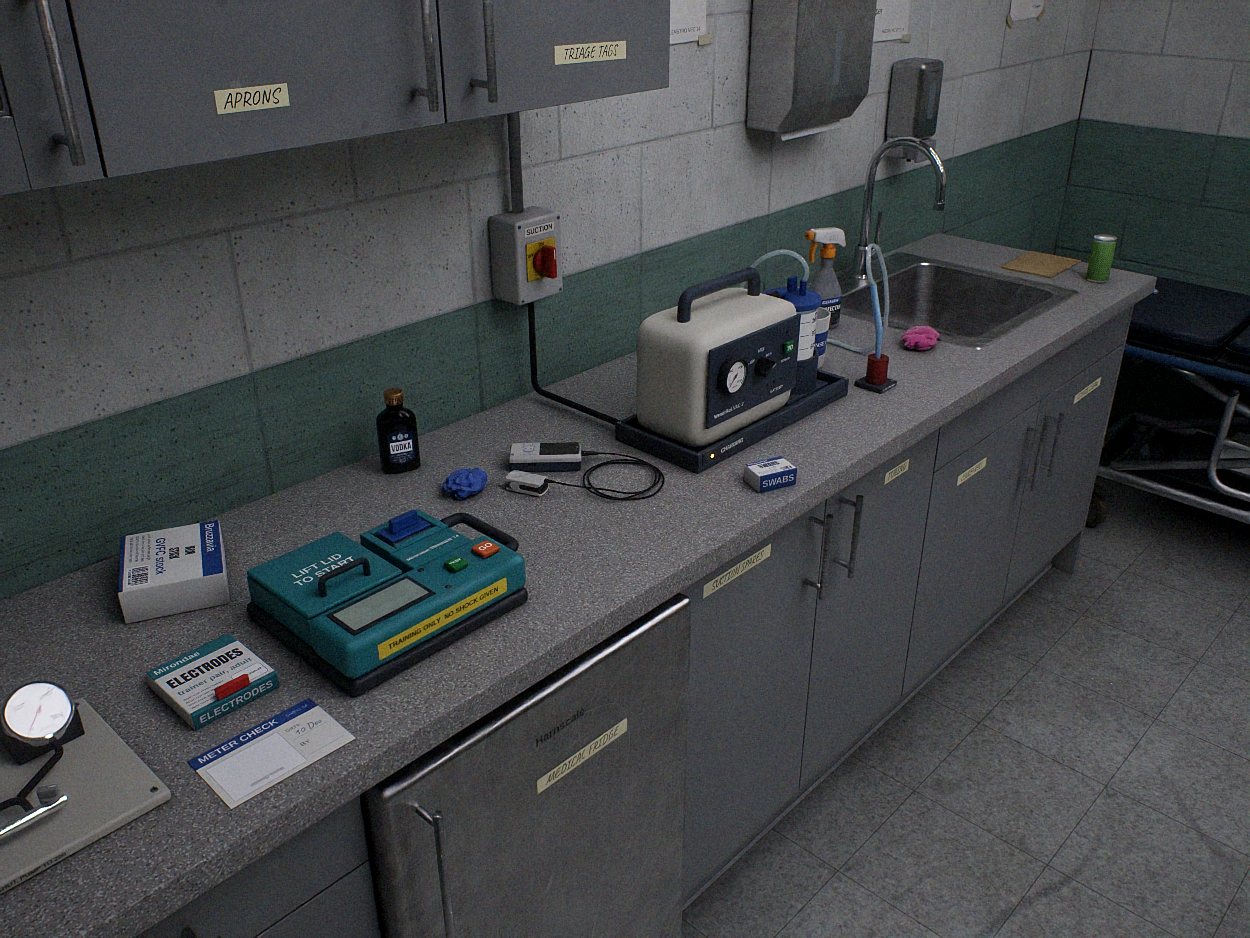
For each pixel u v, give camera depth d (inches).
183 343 60.95
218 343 62.53
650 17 61.71
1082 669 108.95
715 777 74.36
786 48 86.50
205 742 47.45
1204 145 134.64
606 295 85.82
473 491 66.84
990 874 85.77
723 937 80.50
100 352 57.66
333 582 53.74
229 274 61.71
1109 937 80.51
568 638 54.35
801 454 72.60
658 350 69.67
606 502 66.70
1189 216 138.56
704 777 73.16
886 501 80.90
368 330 70.00
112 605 56.80
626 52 61.18
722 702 71.74
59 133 40.79
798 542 72.62
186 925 43.95
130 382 59.38
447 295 73.95
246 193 60.92
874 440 74.52
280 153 61.68
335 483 68.90
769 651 74.45
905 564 87.33
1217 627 115.35
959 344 90.69
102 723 47.74
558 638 54.24
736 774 76.60
